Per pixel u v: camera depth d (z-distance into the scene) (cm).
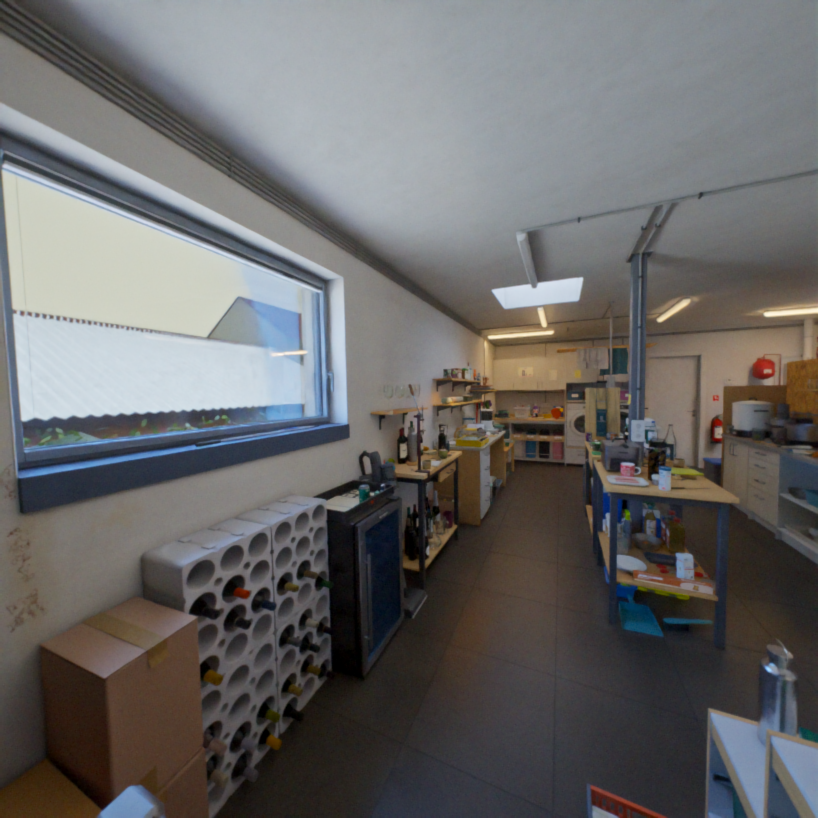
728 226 221.4
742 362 576.0
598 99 122.3
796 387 382.1
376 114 127.3
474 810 118.0
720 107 126.7
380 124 132.1
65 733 89.1
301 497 174.8
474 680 170.9
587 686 166.5
